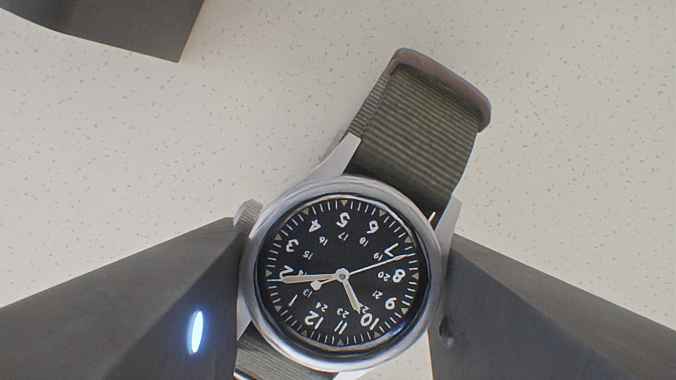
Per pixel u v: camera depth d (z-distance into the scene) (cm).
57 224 14.8
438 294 8.7
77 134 14.4
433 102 9.6
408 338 8.9
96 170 14.5
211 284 6.5
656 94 14.2
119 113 14.2
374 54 14.0
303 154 14.5
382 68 14.1
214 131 14.4
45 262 15.1
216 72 14.1
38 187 14.6
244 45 13.9
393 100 9.2
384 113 9.0
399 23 13.8
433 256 8.6
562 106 14.3
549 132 14.4
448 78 9.7
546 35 13.9
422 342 15.6
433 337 9.7
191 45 13.9
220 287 7.2
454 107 9.8
